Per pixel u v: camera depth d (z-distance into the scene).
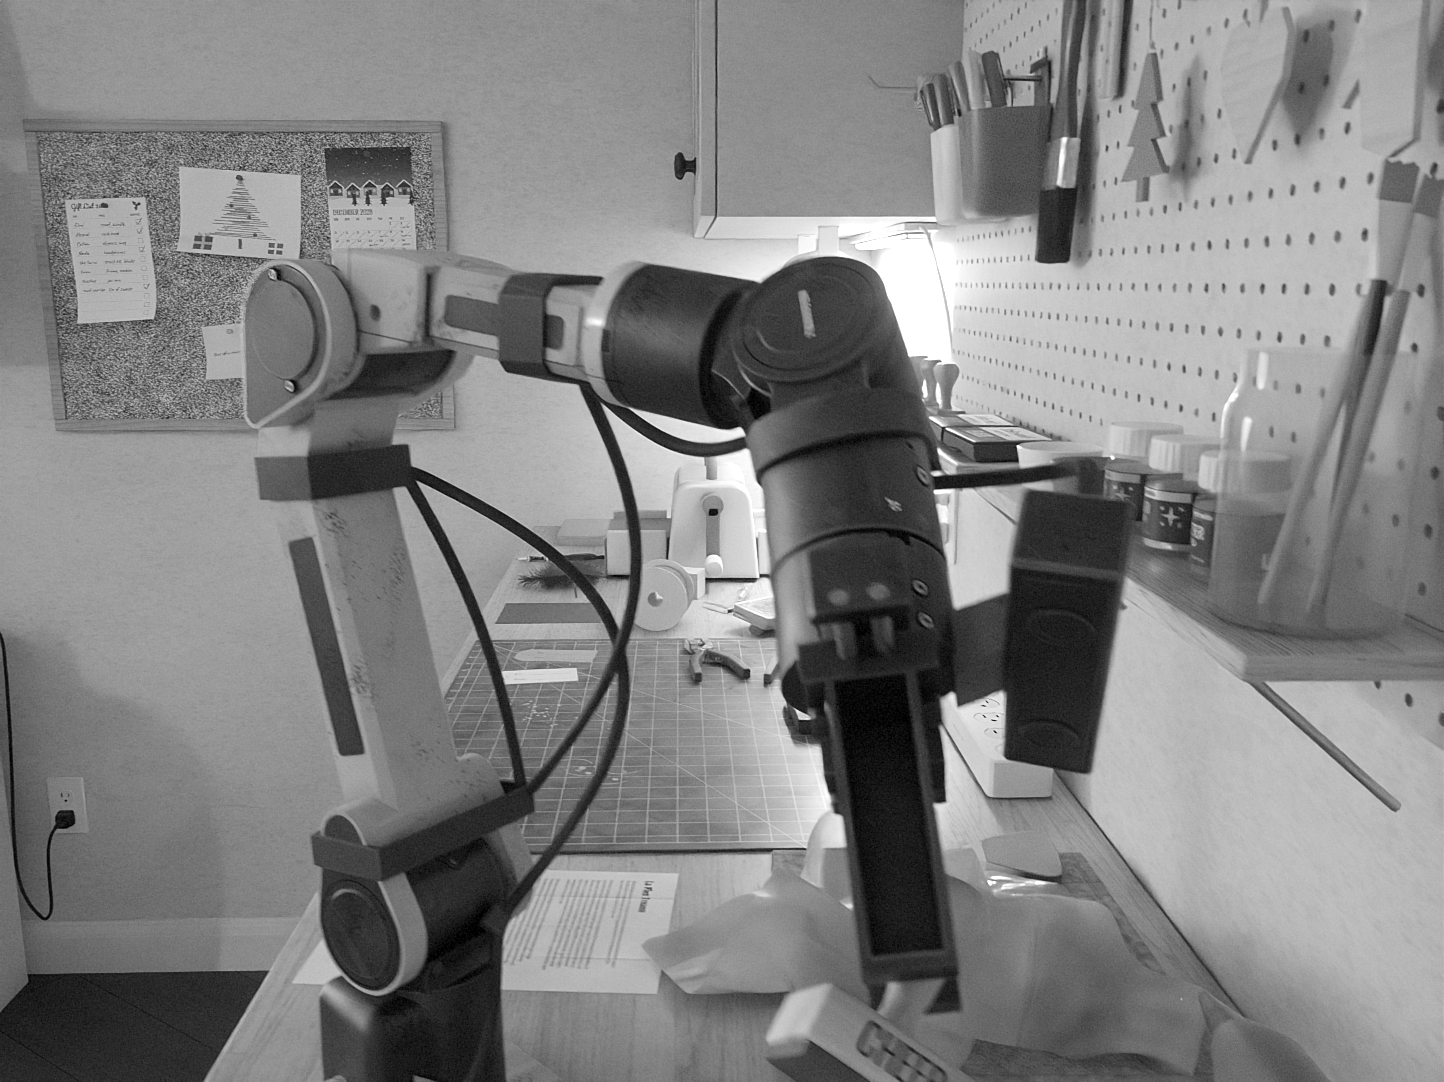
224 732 2.440
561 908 0.917
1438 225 0.538
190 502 2.348
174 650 2.404
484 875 0.636
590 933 0.882
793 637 0.382
